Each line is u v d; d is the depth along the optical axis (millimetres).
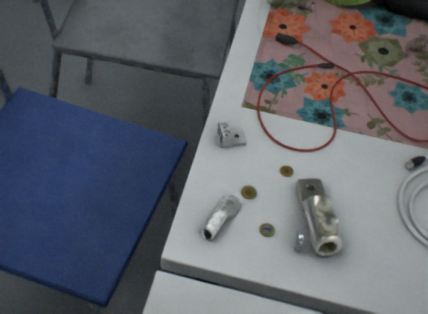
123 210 1536
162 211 2154
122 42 1889
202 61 1864
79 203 1540
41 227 1493
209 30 1948
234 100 1349
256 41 1465
